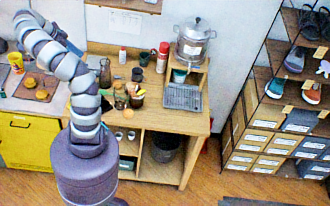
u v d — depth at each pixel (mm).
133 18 2015
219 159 2804
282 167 2749
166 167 2570
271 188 2686
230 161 2573
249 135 2288
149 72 2182
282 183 2731
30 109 1851
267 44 2005
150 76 2159
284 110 2043
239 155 2503
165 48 2018
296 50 1867
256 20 1973
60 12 2003
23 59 2081
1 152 2238
